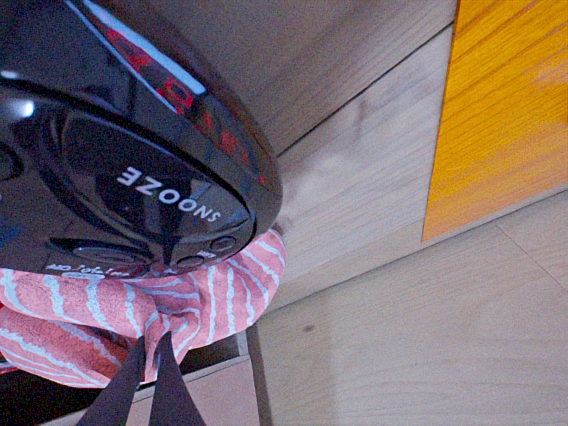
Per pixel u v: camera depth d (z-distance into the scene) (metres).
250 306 0.151
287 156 0.129
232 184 0.065
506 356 0.392
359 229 0.277
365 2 0.076
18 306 0.096
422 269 0.517
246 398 0.509
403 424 0.436
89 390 0.946
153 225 0.064
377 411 0.467
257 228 0.093
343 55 0.089
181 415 0.071
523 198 0.377
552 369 0.358
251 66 0.083
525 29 0.101
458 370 0.420
